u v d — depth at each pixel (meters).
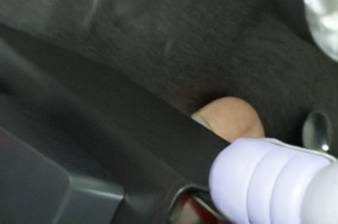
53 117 0.287
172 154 0.255
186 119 0.390
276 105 0.624
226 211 0.102
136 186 0.232
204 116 0.542
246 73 0.585
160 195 0.221
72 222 0.225
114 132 0.253
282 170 0.095
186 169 0.239
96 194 0.227
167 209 0.217
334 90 0.664
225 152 0.104
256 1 0.560
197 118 0.553
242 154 0.101
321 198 0.088
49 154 0.232
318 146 0.677
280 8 0.532
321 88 0.652
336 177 0.088
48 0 0.451
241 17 0.557
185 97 0.555
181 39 0.529
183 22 0.524
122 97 0.351
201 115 0.544
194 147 0.298
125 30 0.495
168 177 0.223
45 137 0.253
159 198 0.221
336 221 0.086
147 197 0.226
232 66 0.572
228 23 0.551
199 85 0.559
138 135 0.261
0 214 0.233
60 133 0.271
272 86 0.611
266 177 0.095
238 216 0.100
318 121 0.663
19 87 0.318
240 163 0.100
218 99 0.560
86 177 0.226
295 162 0.094
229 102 0.552
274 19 0.580
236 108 0.550
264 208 0.095
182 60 0.538
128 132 0.257
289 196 0.092
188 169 0.241
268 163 0.097
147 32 0.508
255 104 0.607
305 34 0.523
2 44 0.348
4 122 0.247
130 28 0.497
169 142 0.279
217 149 0.327
